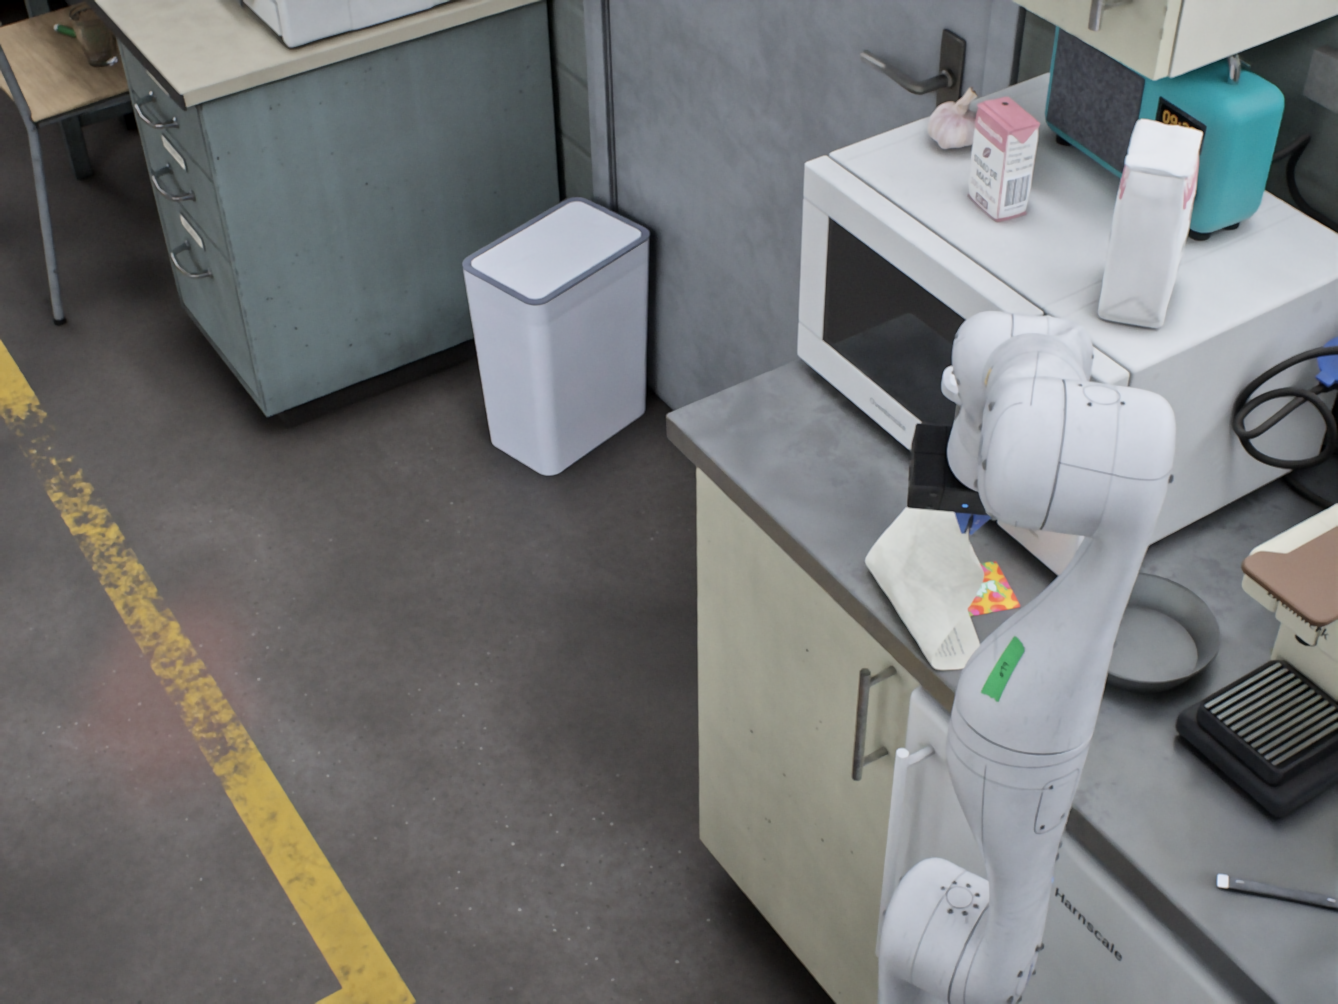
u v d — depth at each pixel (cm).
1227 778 161.8
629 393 337.4
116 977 253.2
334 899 262.5
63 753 284.0
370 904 261.8
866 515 188.6
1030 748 114.5
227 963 254.7
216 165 300.4
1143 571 181.8
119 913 261.3
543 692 292.0
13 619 306.3
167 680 295.3
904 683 186.5
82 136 405.6
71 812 275.2
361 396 348.7
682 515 323.3
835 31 251.2
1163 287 163.3
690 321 323.6
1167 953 155.8
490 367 323.9
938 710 175.7
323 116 306.5
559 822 272.3
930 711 176.1
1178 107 171.1
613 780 278.2
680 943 256.0
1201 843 156.5
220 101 294.2
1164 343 165.3
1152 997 160.6
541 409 320.6
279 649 300.1
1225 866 154.7
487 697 291.4
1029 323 135.3
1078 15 167.5
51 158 418.4
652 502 326.0
